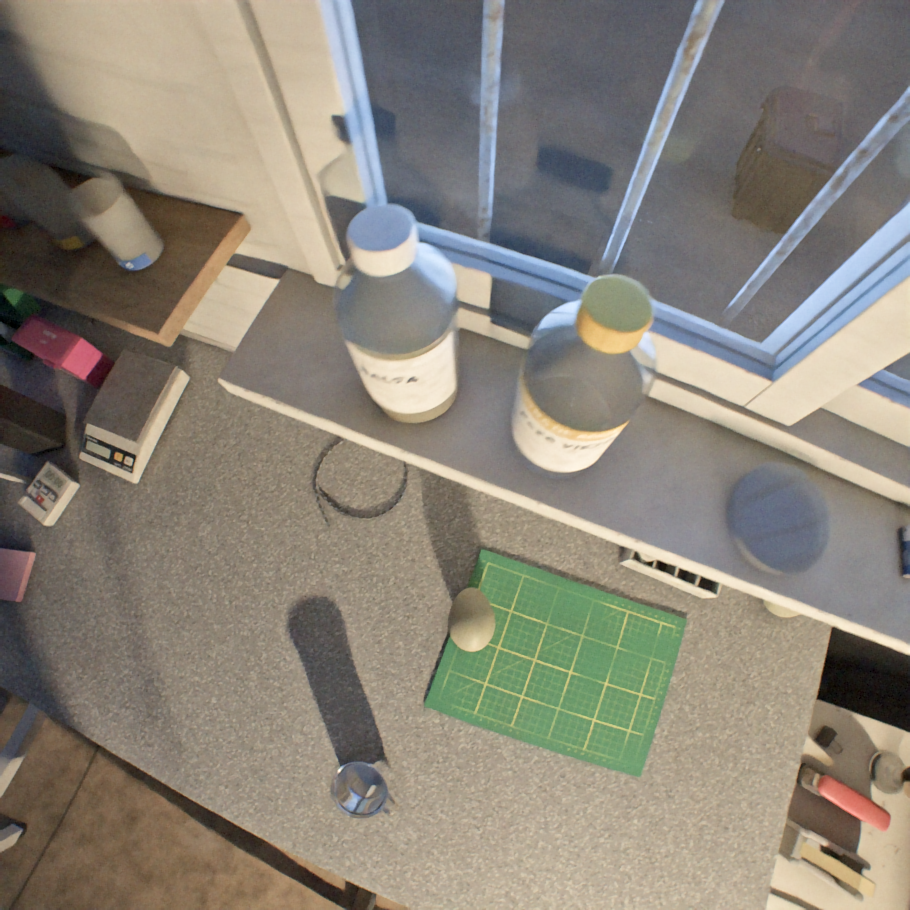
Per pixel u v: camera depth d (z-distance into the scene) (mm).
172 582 618
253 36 197
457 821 543
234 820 533
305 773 555
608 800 552
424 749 568
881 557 347
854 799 628
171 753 553
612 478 361
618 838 538
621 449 368
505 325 364
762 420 345
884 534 352
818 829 665
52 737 1323
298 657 597
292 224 332
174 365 665
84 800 1275
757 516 355
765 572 343
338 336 392
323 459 669
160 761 550
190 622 604
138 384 655
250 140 272
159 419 658
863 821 662
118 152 329
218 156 300
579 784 558
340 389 378
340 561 633
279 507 652
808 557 346
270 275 446
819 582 341
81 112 300
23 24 249
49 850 1235
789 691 591
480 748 570
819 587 339
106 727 559
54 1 227
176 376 672
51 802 1270
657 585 631
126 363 665
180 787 542
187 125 278
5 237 351
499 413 375
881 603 336
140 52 236
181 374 677
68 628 594
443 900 514
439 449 365
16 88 302
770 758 566
